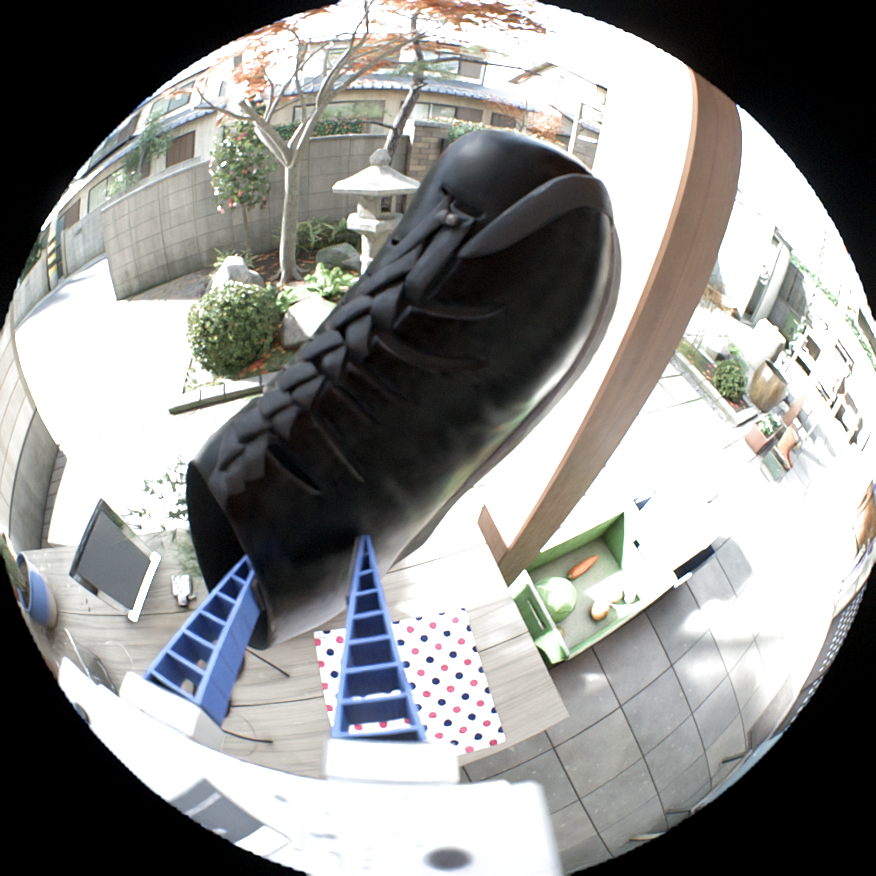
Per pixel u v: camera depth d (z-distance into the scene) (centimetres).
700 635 108.9
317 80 563.6
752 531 146.9
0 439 46.6
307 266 277.3
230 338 160.8
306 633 41.9
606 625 111.3
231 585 9.9
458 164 10.3
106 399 157.7
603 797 63.7
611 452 44.5
